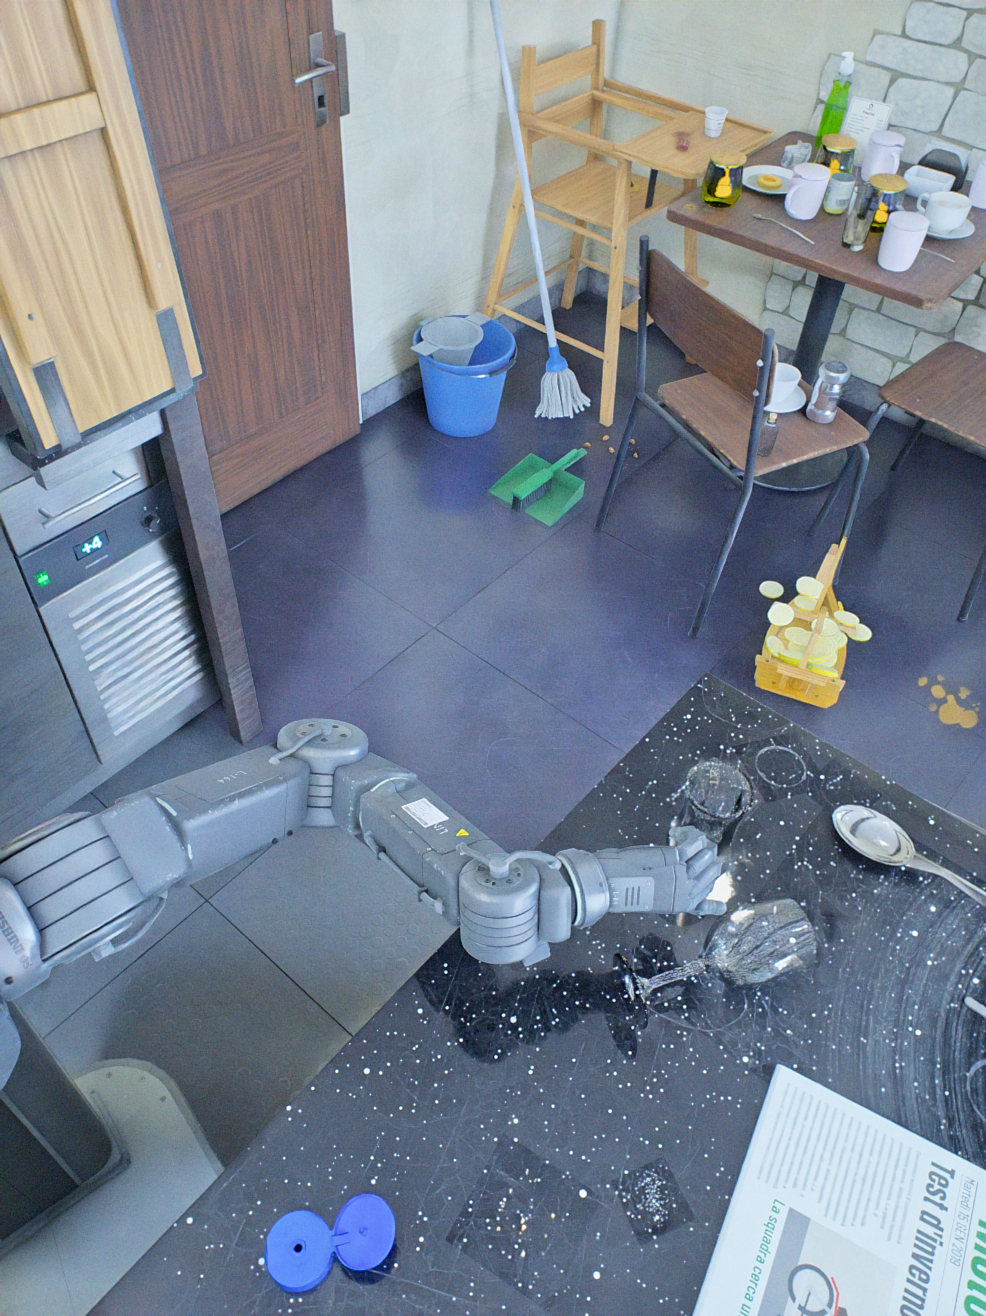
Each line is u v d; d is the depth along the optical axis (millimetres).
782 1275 761
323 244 2561
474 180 2962
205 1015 1831
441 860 852
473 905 801
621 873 844
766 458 2283
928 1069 877
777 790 1073
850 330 3144
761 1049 883
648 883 843
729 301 3374
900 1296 755
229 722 2222
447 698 2363
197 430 1673
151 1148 1446
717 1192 804
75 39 1204
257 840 923
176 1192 1408
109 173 1306
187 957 1905
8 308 1274
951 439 3123
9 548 1597
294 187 2401
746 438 2334
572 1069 866
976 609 2632
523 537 2766
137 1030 1809
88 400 1426
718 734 1122
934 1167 817
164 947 1917
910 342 3039
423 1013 894
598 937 950
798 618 2532
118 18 1233
